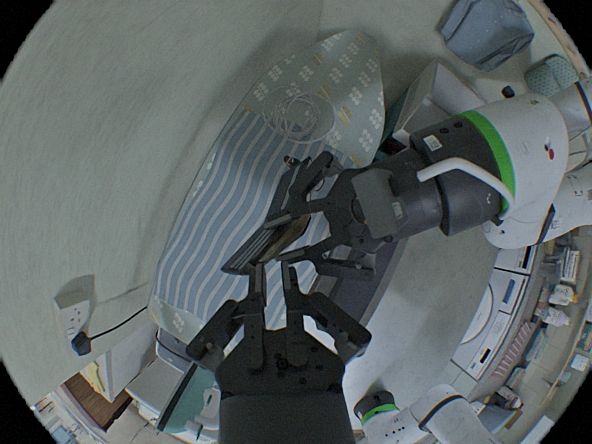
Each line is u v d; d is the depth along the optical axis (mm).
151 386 424
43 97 61
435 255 529
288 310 145
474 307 538
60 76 71
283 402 69
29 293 94
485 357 586
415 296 525
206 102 443
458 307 533
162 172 426
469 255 537
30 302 92
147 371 482
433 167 94
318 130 477
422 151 141
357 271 191
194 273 459
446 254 531
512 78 365
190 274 459
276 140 472
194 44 271
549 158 69
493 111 99
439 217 143
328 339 1202
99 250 291
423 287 526
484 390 484
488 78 478
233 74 470
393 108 1001
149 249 501
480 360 605
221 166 465
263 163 470
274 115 466
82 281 247
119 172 285
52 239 156
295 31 595
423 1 345
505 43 235
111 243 327
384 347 519
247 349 110
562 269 415
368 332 124
